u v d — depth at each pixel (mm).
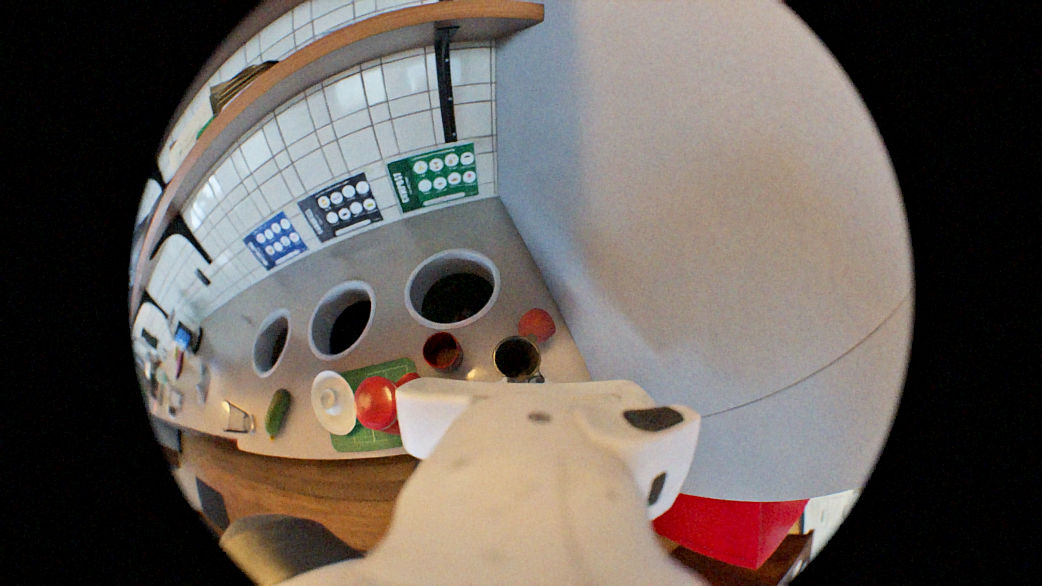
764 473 70
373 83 308
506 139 502
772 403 83
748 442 98
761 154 65
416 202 652
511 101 389
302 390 337
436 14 120
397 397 129
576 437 61
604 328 326
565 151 283
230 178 206
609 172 217
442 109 446
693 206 135
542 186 396
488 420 71
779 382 79
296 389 334
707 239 132
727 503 283
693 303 161
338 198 510
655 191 168
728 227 111
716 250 127
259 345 389
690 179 128
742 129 68
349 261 563
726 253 118
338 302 533
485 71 393
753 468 84
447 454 53
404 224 656
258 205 344
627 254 235
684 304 172
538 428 63
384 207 617
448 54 321
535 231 505
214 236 254
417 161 544
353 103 325
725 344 132
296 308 459
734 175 91
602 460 51
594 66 154
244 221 335
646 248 203
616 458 58
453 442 61
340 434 289
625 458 59
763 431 86
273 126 222
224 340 338
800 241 58
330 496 659
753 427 97
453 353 424
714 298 138
